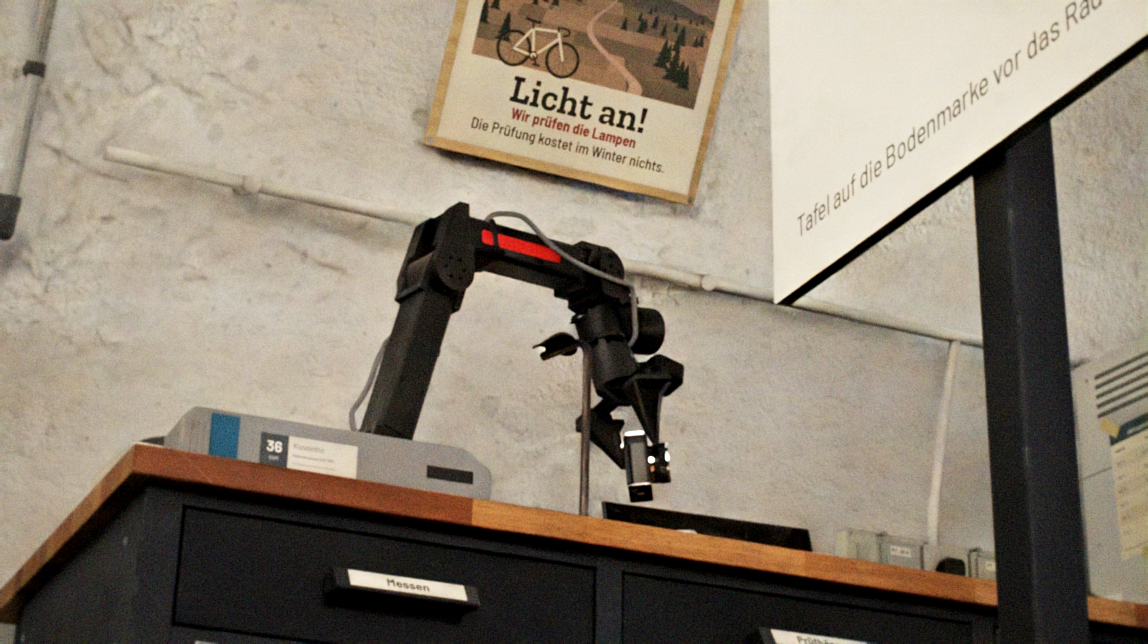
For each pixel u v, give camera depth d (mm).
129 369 2728
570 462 2963
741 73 3077
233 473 1972
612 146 2962
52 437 2677
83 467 2687
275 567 1987
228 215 2794
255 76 2800
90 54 2707
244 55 2793
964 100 802
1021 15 773
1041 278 768
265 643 1956
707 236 3072
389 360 2392
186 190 2764
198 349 2763
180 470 1950
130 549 1964
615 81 2948
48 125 2685
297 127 2825
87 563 2136
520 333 2950
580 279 2585
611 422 2598
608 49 2936
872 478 3189
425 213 2902
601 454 2988
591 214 2993
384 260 2879
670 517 2877
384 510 2029
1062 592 722
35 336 2667
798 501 3119
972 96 796
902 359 3210
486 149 2892
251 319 2798
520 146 2910
